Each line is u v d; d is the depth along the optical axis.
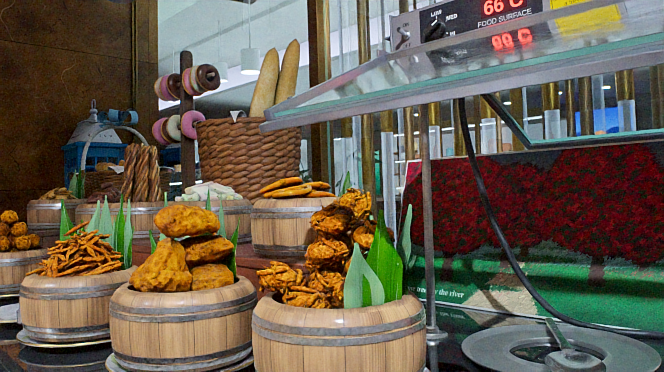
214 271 0.637
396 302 0.486
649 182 0.735
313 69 1.427
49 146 2.066
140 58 2.367
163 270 0.573
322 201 0.746
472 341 0.685
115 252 0.804
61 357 0.674
